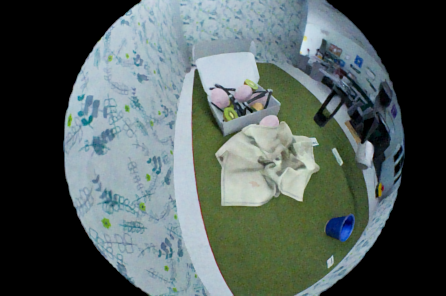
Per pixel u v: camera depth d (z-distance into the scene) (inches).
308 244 5.71
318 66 42.05
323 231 6.09
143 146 6.12
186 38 16.44
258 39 20.96
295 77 23.12
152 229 4.02
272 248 6.24
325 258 3.54
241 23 15.58
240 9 10.91
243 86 11.45
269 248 6.28
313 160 10.57
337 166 9.92
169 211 6.95
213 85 12.40
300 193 8.30
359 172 8.75
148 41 4.76
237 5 9.46
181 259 4.51
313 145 11.60
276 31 17.91
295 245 6.01
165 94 11.05
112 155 2.97
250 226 7.61
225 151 10.59
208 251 6.25
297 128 13.11
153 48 6.31
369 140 45.86
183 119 14.19
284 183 8.93
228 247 6.55
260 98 12.86
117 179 2.99
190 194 9.14
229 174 9.98
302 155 9.99
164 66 10.27
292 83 20.50
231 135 12.52
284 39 20.47
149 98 7.35
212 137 12.42
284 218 7.75
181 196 8.98
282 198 8.78
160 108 9.60
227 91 12.90
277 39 20.74
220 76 12.21
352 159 10.15
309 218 7.33
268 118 10.86
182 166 10.61
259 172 10.12
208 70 11.35
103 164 2.19
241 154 11.12
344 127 13.81
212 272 4.81
